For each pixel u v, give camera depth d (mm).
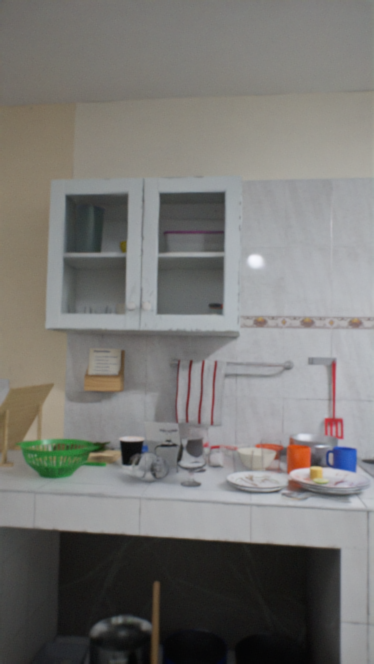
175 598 2084
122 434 2153
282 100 2160
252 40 1809
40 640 1972
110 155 2237
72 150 2260
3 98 2251
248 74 2022
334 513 1333
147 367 2158
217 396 2038
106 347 2185
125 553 2120
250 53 1885
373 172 2096
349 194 2102
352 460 1671
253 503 1357
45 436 2193
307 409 2068
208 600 2068
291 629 2022
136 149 2225
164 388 2144
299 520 1342
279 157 2147
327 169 2119
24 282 2248
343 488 1420
